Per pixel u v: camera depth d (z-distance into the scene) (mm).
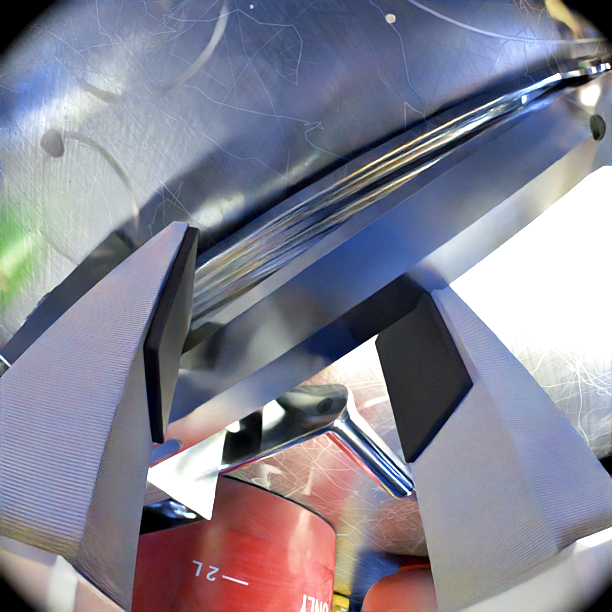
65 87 91
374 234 64
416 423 65
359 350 140
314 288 66
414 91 81
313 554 228
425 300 69
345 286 66
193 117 95
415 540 265
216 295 121
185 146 101
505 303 115
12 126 102
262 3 72
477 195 62
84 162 109
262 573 194
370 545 287
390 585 287
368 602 290
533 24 62
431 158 87
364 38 75
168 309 51
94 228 126
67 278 95
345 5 70
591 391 132
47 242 135
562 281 105
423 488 62
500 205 63
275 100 89
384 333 86
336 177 88
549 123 59
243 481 238
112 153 106
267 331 68
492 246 69
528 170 61
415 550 283
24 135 104
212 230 119
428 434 61
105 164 109
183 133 99
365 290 66
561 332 117
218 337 69
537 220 95
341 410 116
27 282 154
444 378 59
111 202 118
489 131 64
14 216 129
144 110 95
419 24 70
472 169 61
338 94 86
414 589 271
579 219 91
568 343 119
